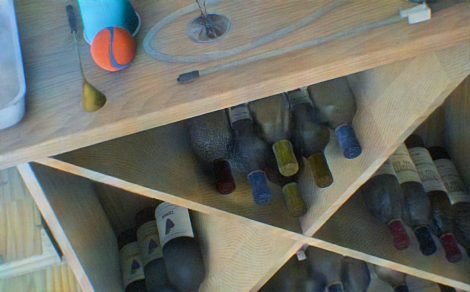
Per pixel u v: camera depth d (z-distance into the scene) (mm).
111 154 1480
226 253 1827
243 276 1761
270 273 1709
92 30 1435
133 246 2005
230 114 1666
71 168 1413
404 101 1528
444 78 1466
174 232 1875
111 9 1409
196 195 1540
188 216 1913
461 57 1447
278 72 1352
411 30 1362
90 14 1413
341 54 1354
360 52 1350
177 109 1346
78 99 1385
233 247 1813
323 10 1421
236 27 1429
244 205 1601
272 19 1427
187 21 1457
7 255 1444
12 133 1362
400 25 1373
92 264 1682
